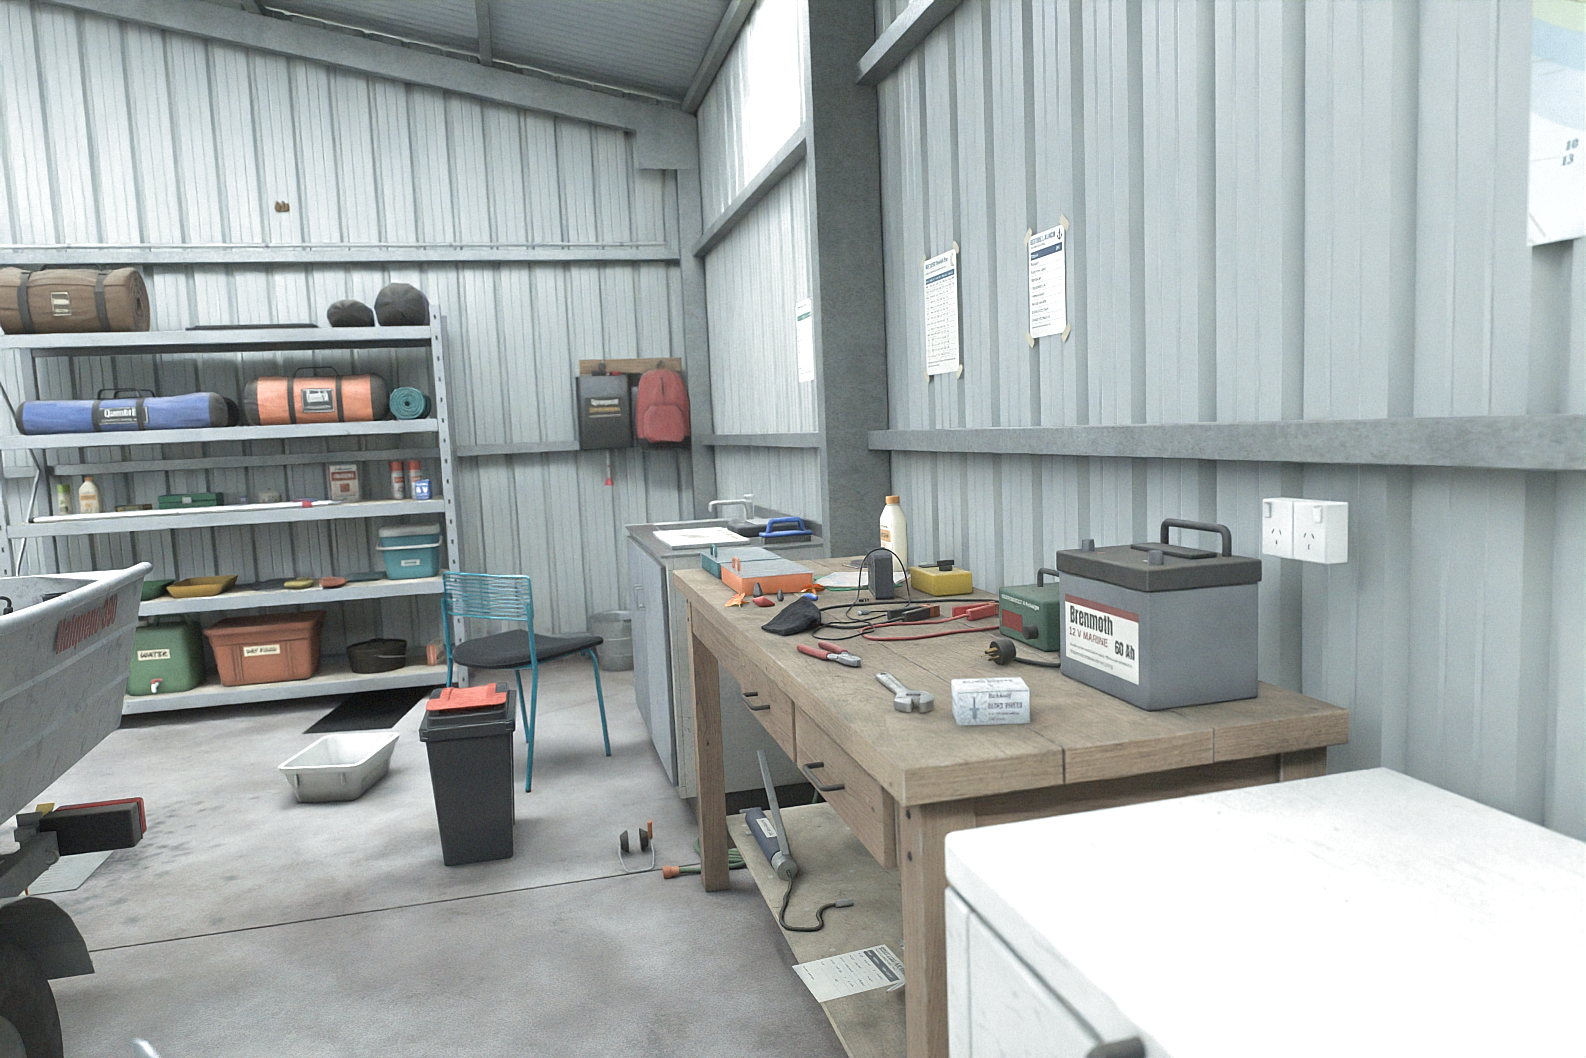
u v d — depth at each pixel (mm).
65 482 5207
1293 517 1335
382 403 5119
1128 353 1847
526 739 4375
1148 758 1221
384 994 2421
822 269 2972
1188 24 1623
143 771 4214
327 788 3731
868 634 1886
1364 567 1357
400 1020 2308
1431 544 1253
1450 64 1181
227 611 5463
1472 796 1221
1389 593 1326
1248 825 1045
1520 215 1112
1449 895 877
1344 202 1346
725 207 5118
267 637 5037
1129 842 1018
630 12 4695
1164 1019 718
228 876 3133
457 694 3214
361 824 3519
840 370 3012
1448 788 1253
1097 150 1900
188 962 2611
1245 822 1053
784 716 1746
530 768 3766
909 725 1309
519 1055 2158
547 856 3183
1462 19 1162
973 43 2362
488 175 5596
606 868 3076
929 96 2616
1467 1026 692
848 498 3054
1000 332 2327
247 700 4965
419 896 2939
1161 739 1223
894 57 2739
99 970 2588
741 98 4630
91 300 4727
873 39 2947
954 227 2535
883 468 3072
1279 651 1524
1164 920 858
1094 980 787
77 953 1868
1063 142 2010
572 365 5797
